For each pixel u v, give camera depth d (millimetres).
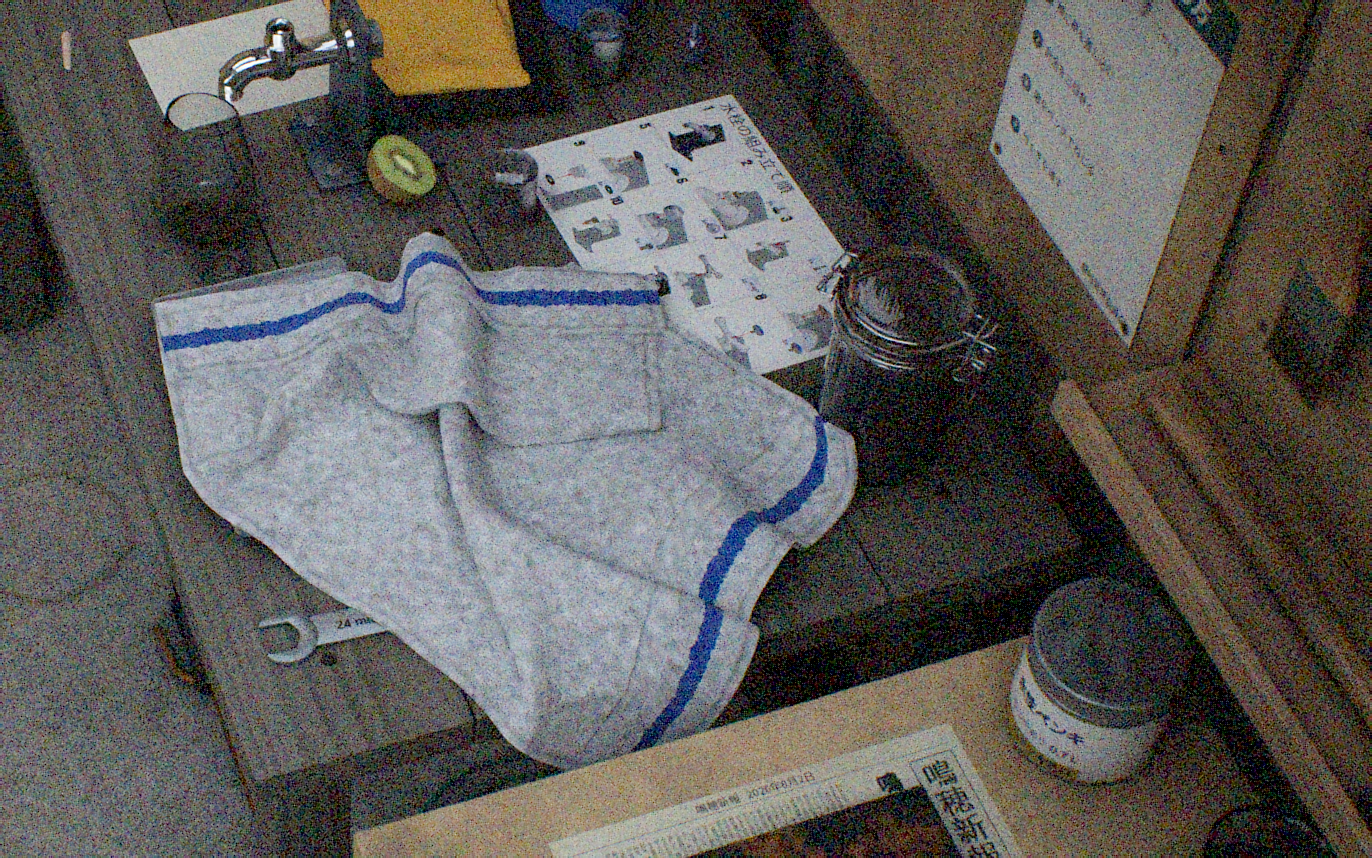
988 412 1979
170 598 2835
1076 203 1790
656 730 1839
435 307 1949
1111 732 1678
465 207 2114
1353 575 1508
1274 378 1546
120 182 2125
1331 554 1518
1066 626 1702
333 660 1812
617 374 1980
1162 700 1663
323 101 2195
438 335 1931
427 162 2108
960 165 1949
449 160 2150
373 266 2067
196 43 2241
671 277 2066
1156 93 1654
